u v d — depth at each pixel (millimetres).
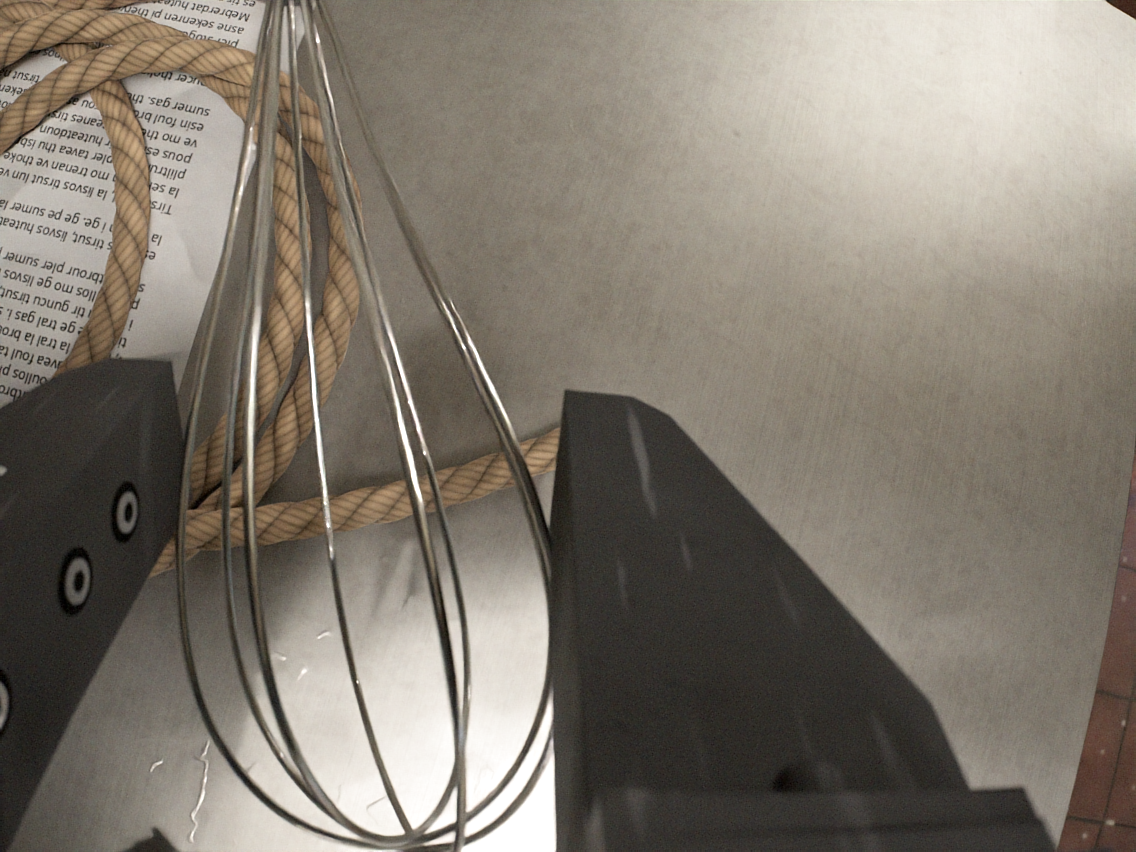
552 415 223
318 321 209
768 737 68
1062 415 252
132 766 190
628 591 83
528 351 225
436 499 156
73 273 206
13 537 78
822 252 245
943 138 261
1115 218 271
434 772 203
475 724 207
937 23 270
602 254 233
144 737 192
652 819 53
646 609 81
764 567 89
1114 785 1104
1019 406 250
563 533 102
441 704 206
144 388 107
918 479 239
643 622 79
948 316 250
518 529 217
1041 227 263
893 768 66
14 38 194
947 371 247
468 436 218
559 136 237
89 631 93
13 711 75
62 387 105
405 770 202
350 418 214
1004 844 52
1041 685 236
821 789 57
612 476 101
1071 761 234
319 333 207
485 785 205
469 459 217
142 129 216
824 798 56
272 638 202
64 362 195
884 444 239
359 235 149
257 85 134
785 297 241
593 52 243
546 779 207
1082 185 270
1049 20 282
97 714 190
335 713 201
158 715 193
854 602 229
